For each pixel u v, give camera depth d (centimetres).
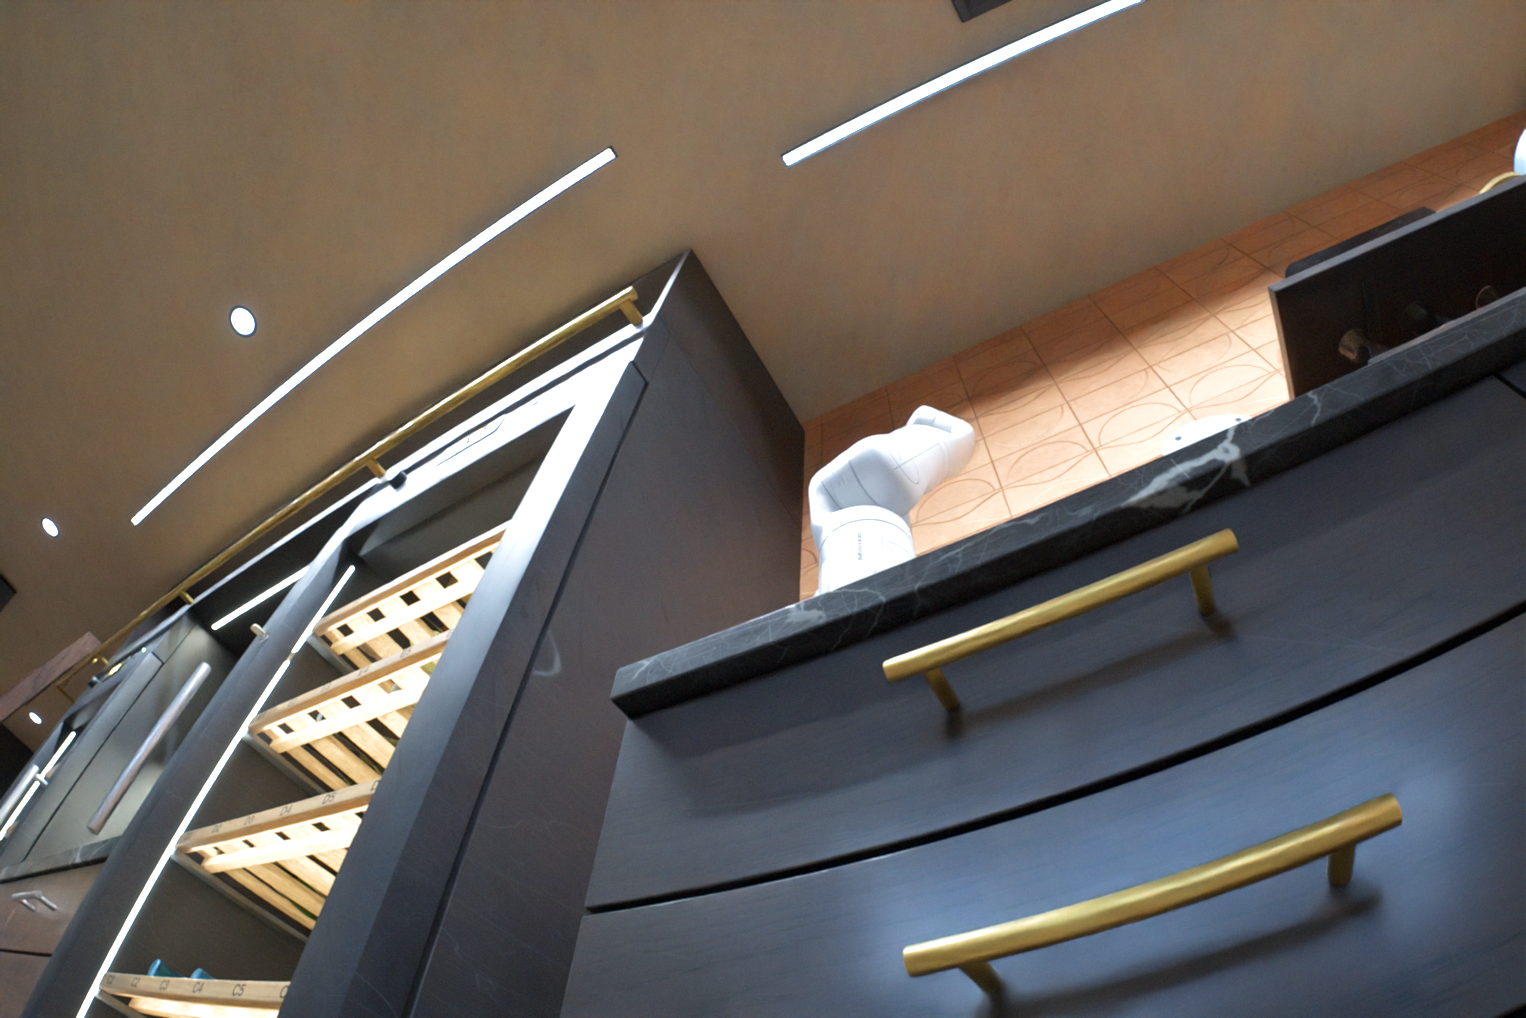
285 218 187.7
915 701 40.6
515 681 72.3
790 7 157.8
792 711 44.8
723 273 195.3
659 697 51.0
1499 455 30.5
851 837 35.7
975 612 43.5
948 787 35.2
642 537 107.2
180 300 201.6
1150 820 28.5
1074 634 38.4
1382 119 157.5
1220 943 23.1
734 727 46.2
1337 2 143.1
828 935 31.9
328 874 91.6
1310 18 146.6
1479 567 27.4
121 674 185.0
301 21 157.7
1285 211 173.9
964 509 151.1
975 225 184.7
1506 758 21.3
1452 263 104.3
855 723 41.6
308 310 203.5
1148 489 40.7
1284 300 111.7
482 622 76.2
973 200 181.2
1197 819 27.4
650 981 34.0
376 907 48.0
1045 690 36.7
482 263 195.3
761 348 206.7
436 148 177.7
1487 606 25.9
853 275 194.0
